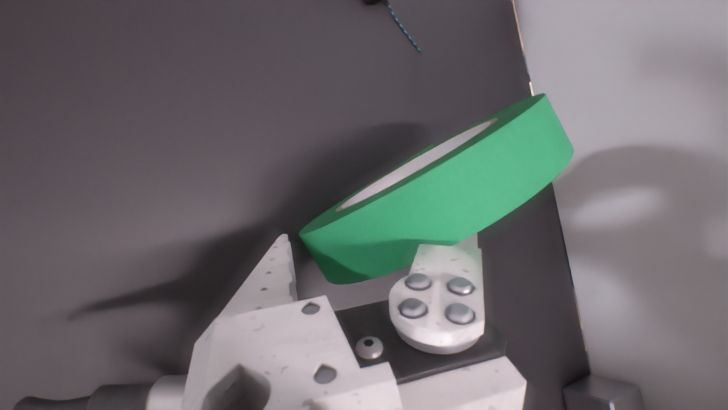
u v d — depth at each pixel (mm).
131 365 161
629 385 261
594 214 279
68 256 158
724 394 221
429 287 89
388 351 80
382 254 122
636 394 255
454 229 113
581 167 285
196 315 175
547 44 301
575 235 294
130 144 175
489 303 257
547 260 290
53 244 156
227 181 192
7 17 162
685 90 225
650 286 250
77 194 163
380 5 257
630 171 255
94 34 176
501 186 113
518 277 273
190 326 174
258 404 77
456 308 78
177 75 189
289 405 65
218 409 71
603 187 272
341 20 241
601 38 264
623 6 250
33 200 155
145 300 167
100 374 156
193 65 194
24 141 157
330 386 68
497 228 272
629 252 260
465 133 188
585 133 280
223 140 194
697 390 232
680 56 225
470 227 113
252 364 74
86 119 169
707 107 216
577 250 293
